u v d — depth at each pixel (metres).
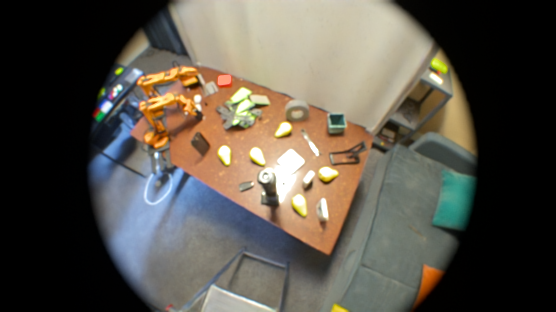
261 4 0.660
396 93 0.710
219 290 0.722
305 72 0.864
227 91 1.107
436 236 0.971
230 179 0.865
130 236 1.392
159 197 1.542
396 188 1.124
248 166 0.892
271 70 0.965
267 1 0.635
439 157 1.173
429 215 1.031
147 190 1.570
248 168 0.888
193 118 1.025
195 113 0.938
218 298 0.708
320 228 0.767
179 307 1.175
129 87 1.117
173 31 1.977
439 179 1.135
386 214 1.042
